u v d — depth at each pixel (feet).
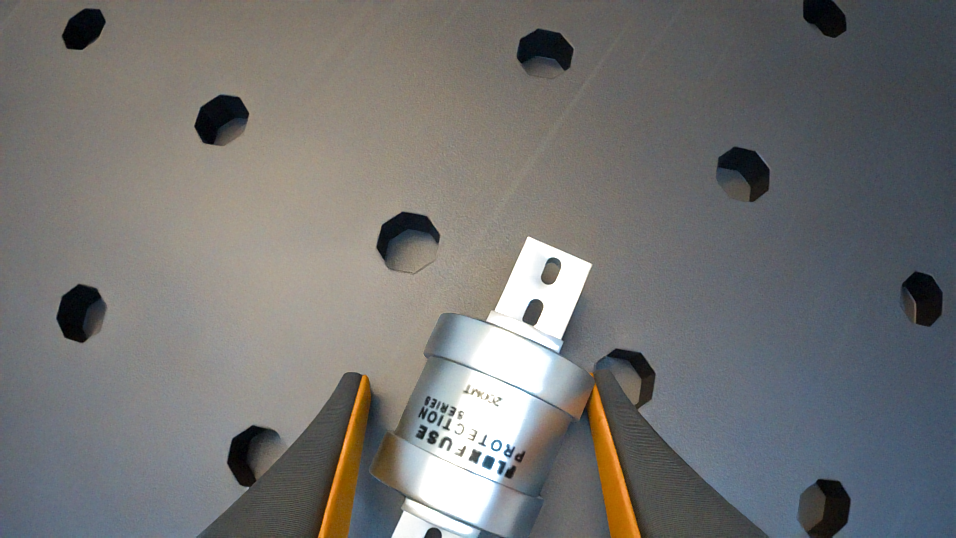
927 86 0.501
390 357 0.446
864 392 0.442
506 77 0.494
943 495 0.424
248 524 0.281
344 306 0.454
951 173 0.483
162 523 0.417
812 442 0.434
